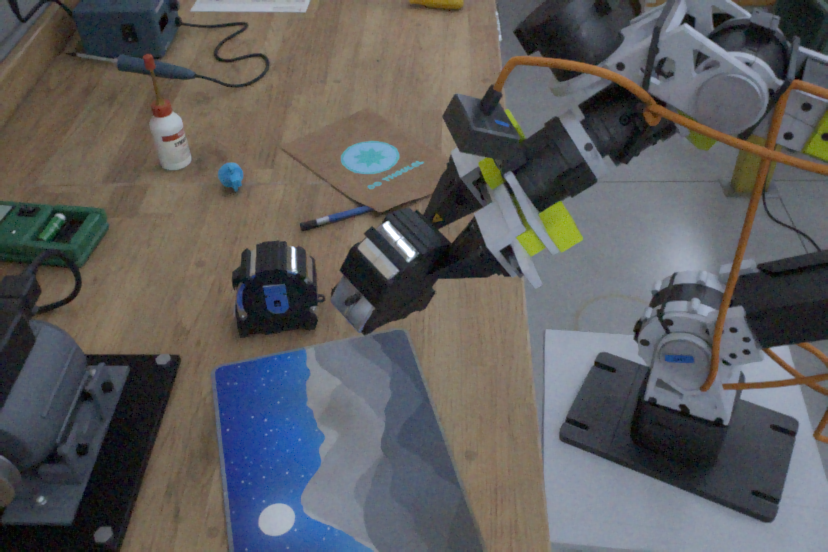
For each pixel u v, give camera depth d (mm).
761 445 802
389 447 753
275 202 1040
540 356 2036
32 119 1209
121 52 1323
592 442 811
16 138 1172
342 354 841
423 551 675
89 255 967
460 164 684
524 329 862
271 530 694
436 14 1430
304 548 681
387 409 786
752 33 553
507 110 685
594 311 2147
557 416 848
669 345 703
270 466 742
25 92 1253
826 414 783
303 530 693
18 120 1208
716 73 539
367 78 1269
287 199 1044
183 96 1246
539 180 624
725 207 2454
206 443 765
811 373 1969
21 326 682
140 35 1302
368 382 812
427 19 1416
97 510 704
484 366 825
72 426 738
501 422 773
